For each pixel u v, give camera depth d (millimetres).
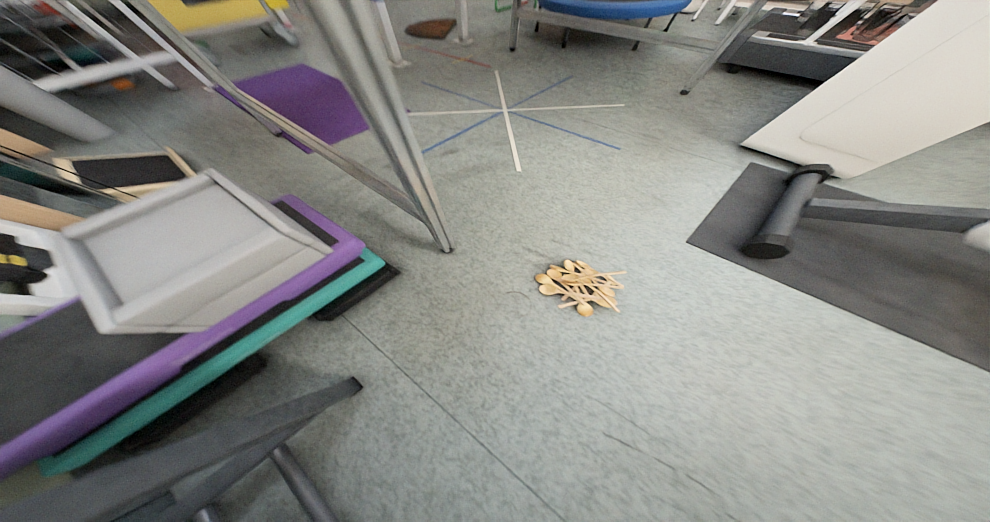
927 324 549
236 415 490
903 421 458
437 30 1720
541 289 619
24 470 358
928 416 461
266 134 1054
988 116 550
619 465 434
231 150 995
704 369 514
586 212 763
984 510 393
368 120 261
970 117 565
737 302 592
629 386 501
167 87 1311
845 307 574
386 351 550
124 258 311
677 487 416
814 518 393
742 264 644
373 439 463
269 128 993
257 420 293
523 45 1549
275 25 1499
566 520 398
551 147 953
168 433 461
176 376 403
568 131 1009
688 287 617
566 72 1318
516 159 915
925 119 605
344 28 174
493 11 1970
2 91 838
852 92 648
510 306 601
